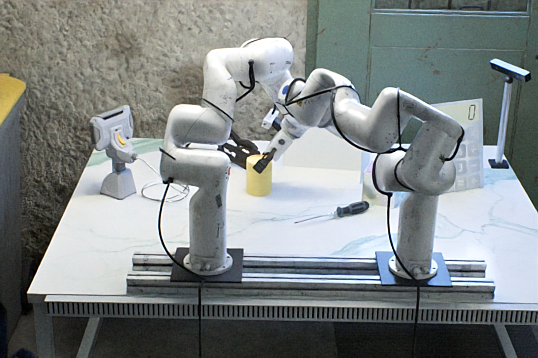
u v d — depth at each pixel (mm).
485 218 2875
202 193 2350
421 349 3489
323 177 3128
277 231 2761
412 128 3513
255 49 2425
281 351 3461
